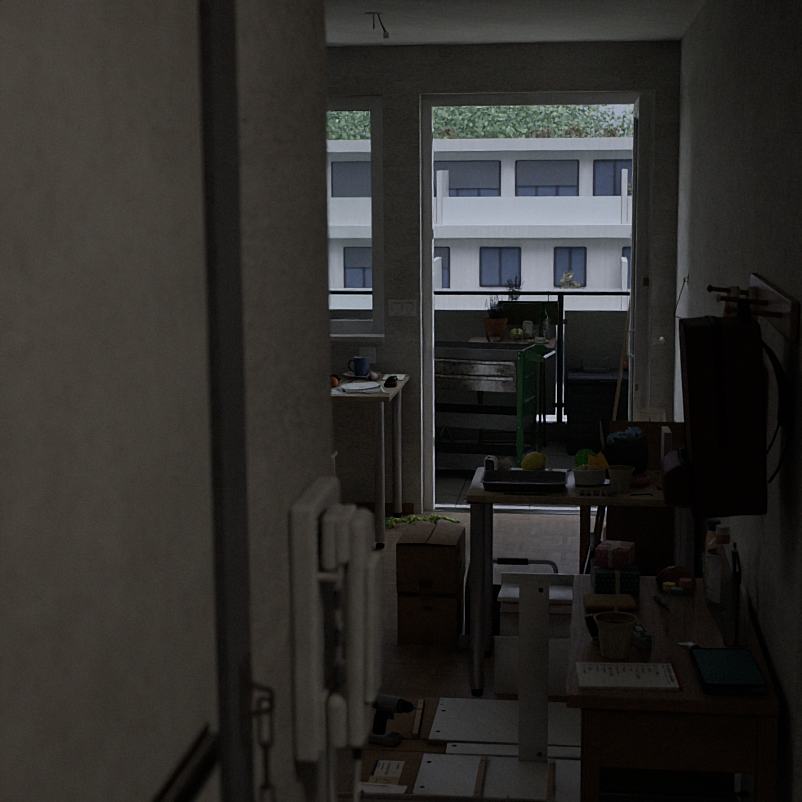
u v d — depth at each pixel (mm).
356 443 7857
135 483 809
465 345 8922
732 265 4355
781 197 3215
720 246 4788
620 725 3043
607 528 5571
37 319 664
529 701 4517
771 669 3283
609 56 7378
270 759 1145
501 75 7461
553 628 5162
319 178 1315
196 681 939
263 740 1120
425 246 7728
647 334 6525
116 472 776
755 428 2951
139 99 807
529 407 8691
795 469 2935
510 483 5067
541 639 4482
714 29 5157
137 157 805
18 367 643
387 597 6359
